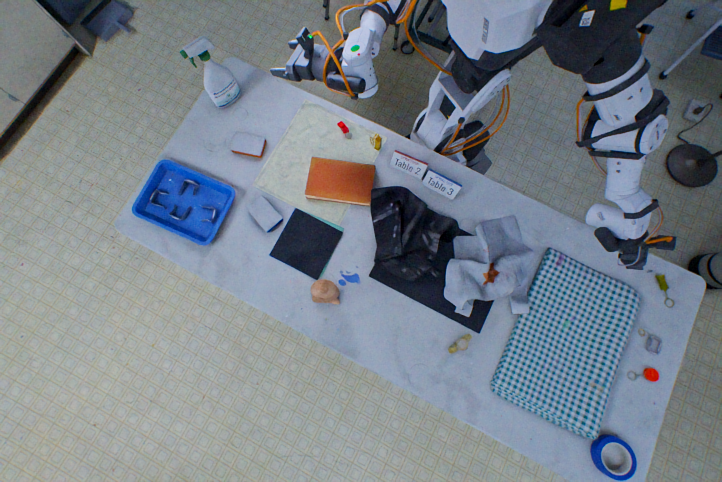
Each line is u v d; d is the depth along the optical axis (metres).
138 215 1.164
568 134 2.058
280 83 1.297
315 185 1.188
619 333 1.083
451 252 1.167
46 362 1.803
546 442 1.055
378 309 1.133
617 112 0.723
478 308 1.131
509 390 1.069
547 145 2.044
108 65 2.147
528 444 1.054
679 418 1.753
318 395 1.770
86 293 1.872
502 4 0.642
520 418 1.068
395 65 2.149
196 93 2.111
